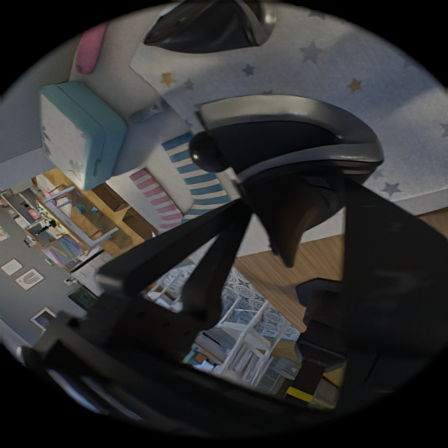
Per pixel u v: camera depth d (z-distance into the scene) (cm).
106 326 6.5
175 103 26.2
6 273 362.2
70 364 7.6
